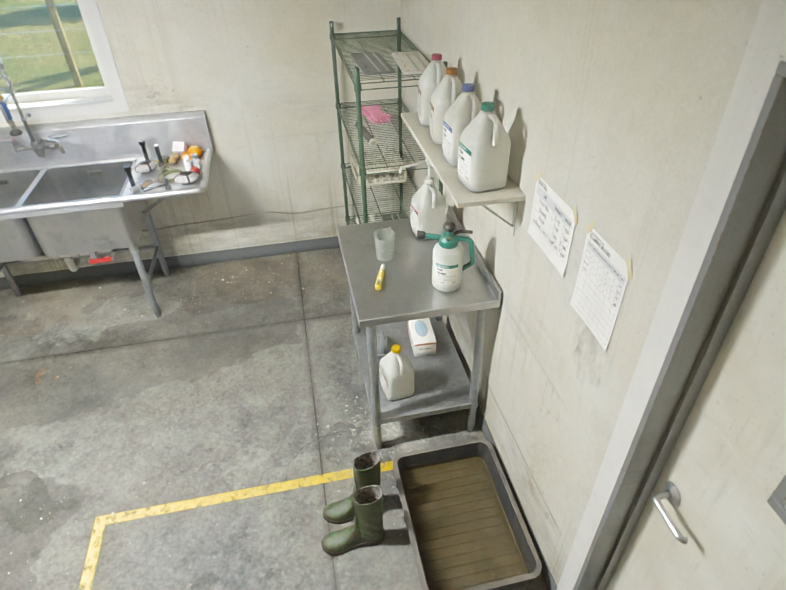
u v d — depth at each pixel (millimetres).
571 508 1883
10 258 3108
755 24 880
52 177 3382
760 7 866
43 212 2953
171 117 3387
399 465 2583
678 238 1149
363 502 2267
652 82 1159
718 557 1313
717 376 1234
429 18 2757
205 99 3406
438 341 3049
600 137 1386
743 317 1134
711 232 1045
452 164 2067
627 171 1293
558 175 1638
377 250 2573
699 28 1006
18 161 3330
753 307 1104
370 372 2415
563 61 1512
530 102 1755
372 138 2939
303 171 3834
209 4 3103
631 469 1472
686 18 1034
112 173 3461
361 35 3383
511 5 1789
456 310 2247
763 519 1154
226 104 3451
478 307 2265
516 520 2337
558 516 2008
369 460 2370
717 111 993
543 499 2131
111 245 3198
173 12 3087
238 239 4039
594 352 1574
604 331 1497
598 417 1603
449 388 2769
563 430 1860
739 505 1219
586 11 1365
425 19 2832
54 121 3287
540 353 1964
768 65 867
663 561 1550
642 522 1633
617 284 1401
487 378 2648
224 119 3504
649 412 1325
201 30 3173
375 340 2302
